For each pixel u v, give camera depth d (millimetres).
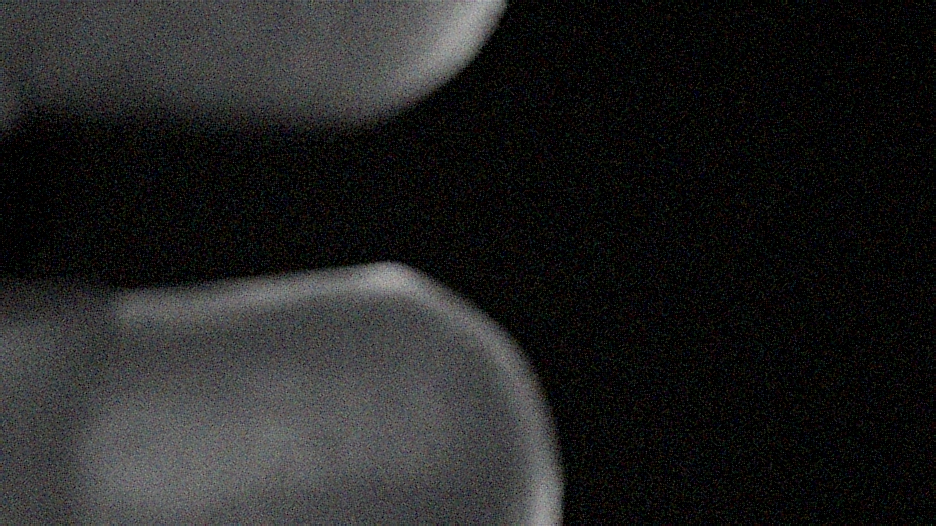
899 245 856
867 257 839
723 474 717
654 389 725
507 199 746
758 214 819
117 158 659
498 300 712
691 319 759
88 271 625
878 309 821
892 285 836
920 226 872
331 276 677
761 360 765
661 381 730
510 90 786
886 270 840
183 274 644
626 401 714
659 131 819
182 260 647
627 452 699
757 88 872
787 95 881
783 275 804
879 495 753
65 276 619
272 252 670
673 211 793
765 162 843
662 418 718
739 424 737
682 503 698
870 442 769
